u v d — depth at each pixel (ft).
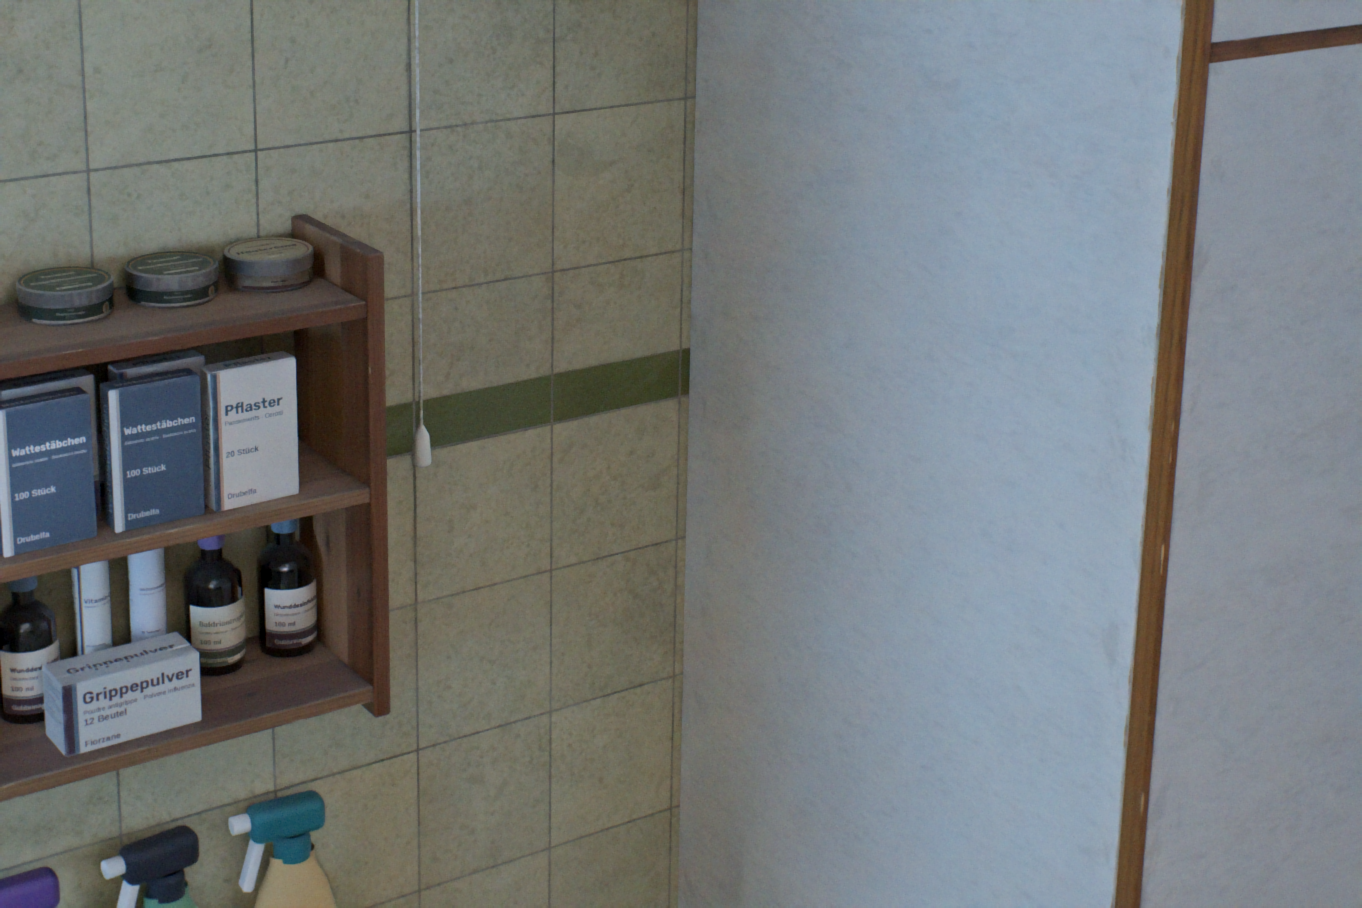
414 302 6.485
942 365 6.027
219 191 6.063
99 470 5.866
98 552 5.565
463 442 6.690
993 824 6.093
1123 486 5.494
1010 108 5.666
